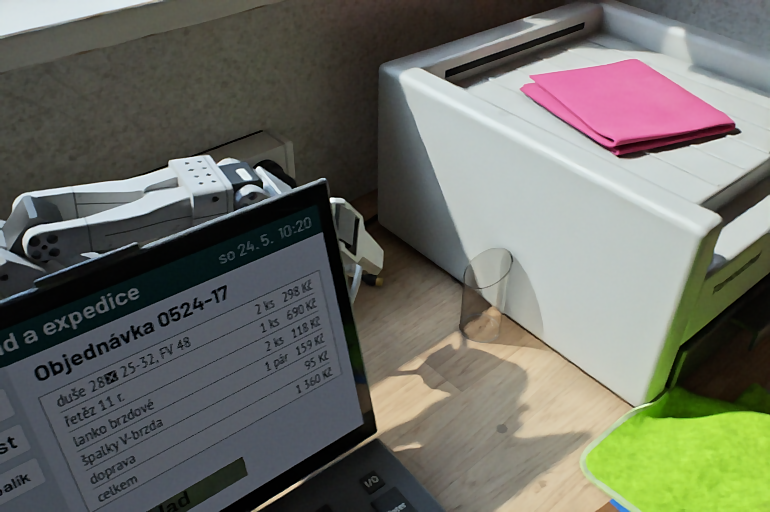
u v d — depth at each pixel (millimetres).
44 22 529
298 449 535
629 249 562
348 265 632
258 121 736
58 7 554
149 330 440
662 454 592
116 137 637
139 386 445
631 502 558
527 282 671
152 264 431
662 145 658
